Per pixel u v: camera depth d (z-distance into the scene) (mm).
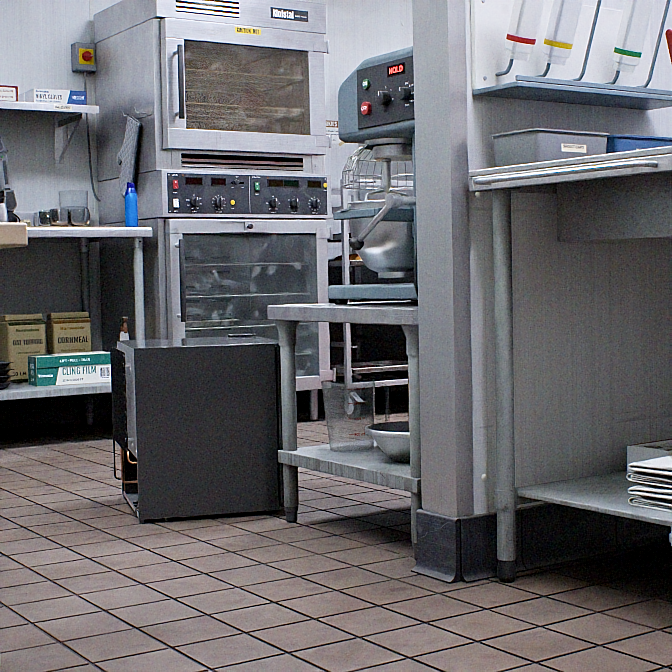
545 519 2829
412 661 2146
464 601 2538
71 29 5714
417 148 2750
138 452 3388
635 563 2822
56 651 2242
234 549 3066
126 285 5539
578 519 2888
